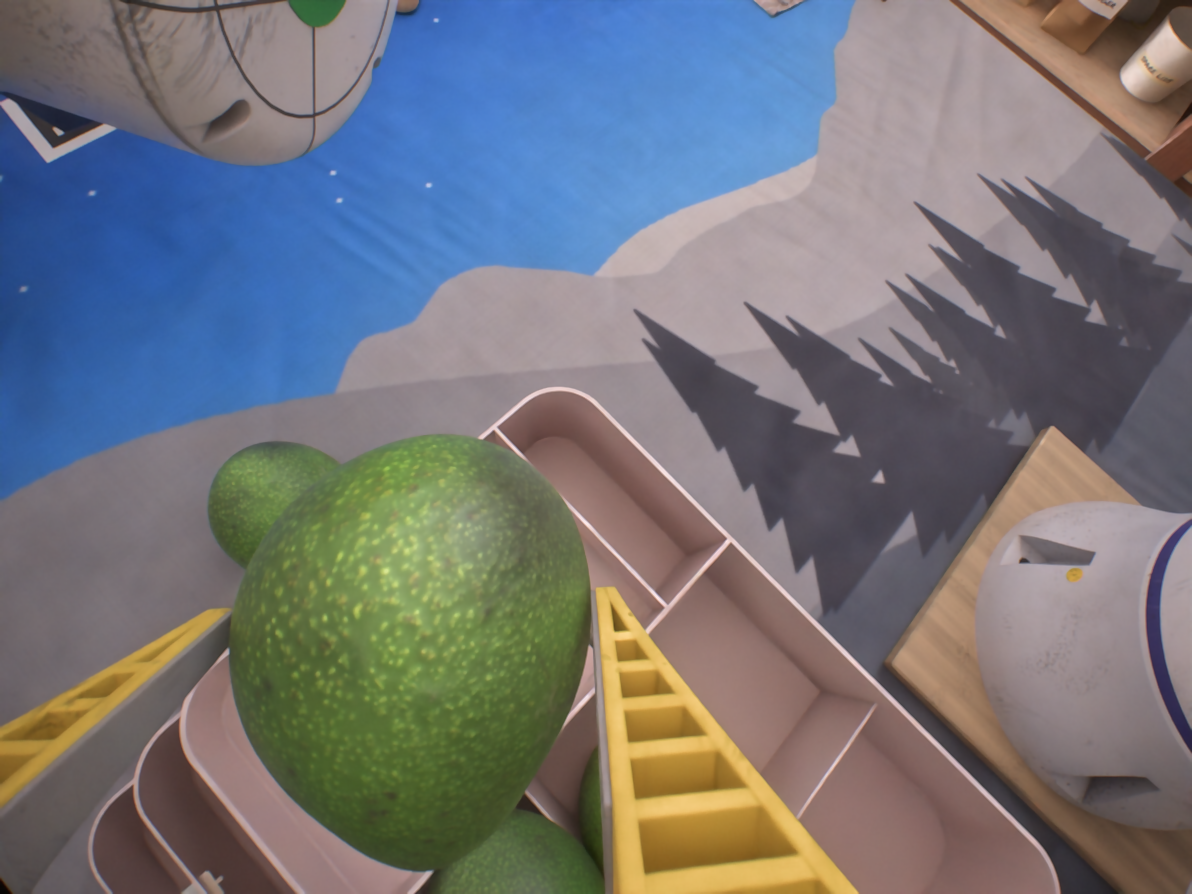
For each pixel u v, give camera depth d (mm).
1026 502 462
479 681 106
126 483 371
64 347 390
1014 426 498
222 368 404
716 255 502
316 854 247
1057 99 644
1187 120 1193
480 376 433
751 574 305
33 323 391
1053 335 537
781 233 521
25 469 363
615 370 453
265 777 255
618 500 372
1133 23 1335
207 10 114
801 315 497
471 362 435
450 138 494
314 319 426
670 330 472
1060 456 481
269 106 139
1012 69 647
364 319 432
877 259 530
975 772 403
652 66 558
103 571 353
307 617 102
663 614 278
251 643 105
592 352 454
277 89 140
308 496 116
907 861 333
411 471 115
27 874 73
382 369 422
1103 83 1246
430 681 102
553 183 497
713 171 530
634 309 472
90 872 307
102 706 92
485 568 109
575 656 127
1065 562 415
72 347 391
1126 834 393
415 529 107
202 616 122
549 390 303
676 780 84
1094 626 353
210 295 418
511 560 113
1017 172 597
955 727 398
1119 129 1247
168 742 267
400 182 473
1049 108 637
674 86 555
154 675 102
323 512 110
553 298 463
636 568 360
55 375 384
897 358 500
